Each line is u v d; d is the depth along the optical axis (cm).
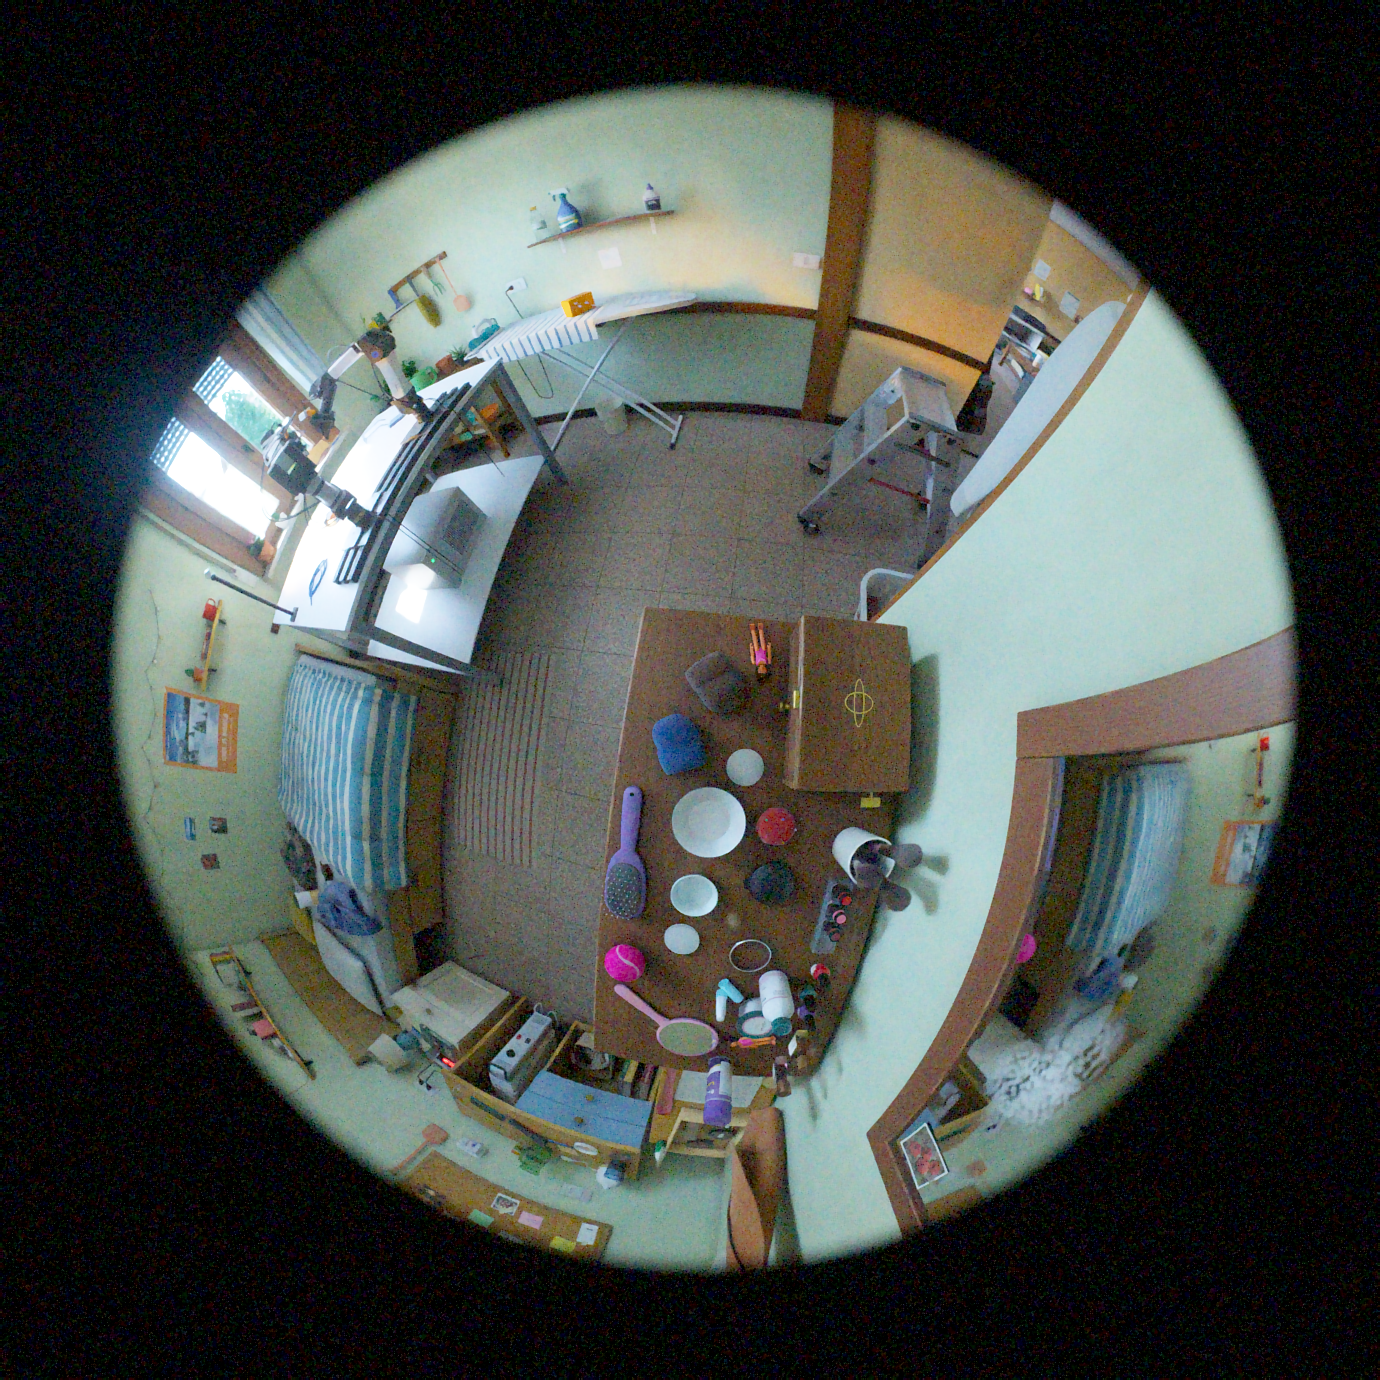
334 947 65.5
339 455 104.1
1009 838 21.7
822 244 58.6
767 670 53.1
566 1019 112.1
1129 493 9.4
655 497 164.0
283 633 98.5
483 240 42.5
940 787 39.2
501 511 143.9
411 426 81.4
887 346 105.1
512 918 126.0
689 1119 40.1
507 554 164.8
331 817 83.5
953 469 87.7
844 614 144.4
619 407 159.7
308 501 94.3
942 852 34.6
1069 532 17.9
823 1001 41.8
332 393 39.5
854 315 93.5
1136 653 11.4
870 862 42.0
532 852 132.2
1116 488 10.7
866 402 107.4
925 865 37.6
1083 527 15.9
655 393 166.1
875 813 48.8
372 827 89.6
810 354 124.6
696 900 47.7
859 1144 12.9
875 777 40.3
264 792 79.3
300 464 30.1
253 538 58.5
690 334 122.6
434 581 129.1
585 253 68.5
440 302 71.1
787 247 64.4
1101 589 14.9
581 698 145.2
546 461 151.4
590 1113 51.3
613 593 154.0
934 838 37.4
